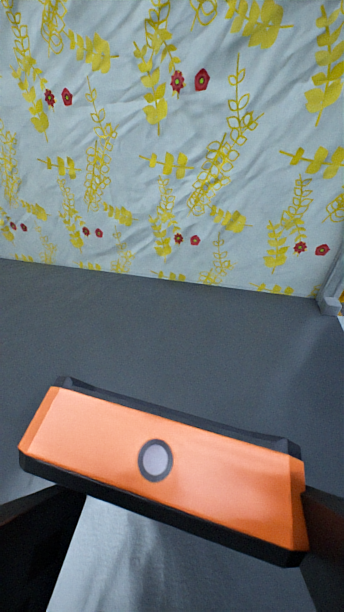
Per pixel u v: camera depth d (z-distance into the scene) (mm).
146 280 586
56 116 432
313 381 327
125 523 214
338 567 51
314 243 425
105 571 190
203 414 295
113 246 576
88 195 511
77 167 480
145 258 568
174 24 312
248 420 286
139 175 450
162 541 203
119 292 544
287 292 503
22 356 390
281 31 287
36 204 572
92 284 581
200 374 345
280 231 431
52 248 649
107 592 181
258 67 312
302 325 424
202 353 379
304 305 473
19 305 517
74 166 480
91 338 419
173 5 302
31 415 304
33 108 436
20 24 365
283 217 415
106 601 178
